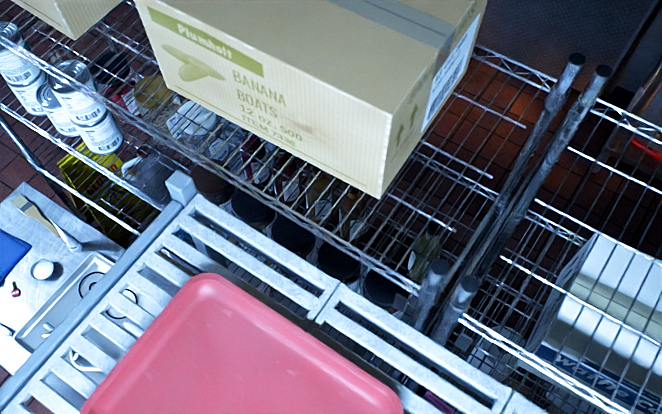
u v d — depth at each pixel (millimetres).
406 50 812
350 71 799
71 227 1941
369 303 906
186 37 895
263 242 955
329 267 1180
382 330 914
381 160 863
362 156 882
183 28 880
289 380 855
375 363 2317
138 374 863
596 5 2793
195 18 846
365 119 803
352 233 1744
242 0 860
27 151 1923
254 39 827
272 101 899
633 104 2905
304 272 931
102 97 1065
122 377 852
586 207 2936
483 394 866
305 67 804
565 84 1024
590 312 1078
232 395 848
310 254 1254
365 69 800
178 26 884
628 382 1034
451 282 2779
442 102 1022
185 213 981
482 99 3241
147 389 854
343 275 1172
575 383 831
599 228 2885
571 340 1056
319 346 856
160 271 938
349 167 929
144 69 3385
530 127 3150
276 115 925
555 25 3001
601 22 2844
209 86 975
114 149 1487
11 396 868
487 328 865
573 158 3060
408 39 821
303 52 815
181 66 976
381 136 814
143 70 3382
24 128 3219
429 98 912
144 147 2150
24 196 1995
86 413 824
